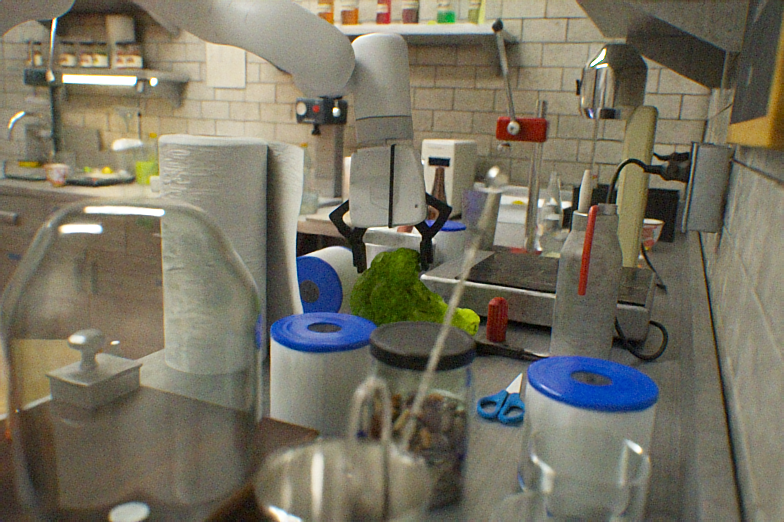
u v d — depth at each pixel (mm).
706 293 887
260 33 745
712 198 837
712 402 521
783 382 321
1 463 484
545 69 2257
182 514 434
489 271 1112
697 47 1421
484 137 2386
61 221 2424
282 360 621
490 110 2359
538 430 540
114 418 563
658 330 1050
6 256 2583
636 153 1250
